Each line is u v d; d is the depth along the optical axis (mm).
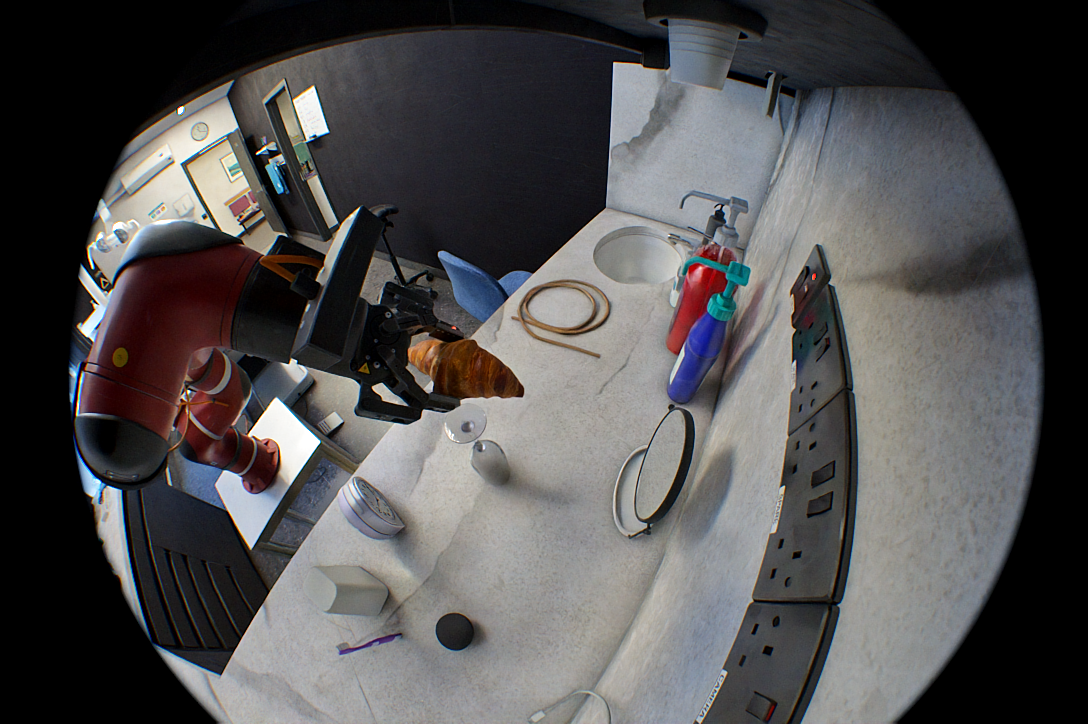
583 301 833
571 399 648
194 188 2075
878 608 62
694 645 191
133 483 82
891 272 134
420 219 2057
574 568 449
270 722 185
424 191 1808
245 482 678
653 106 790
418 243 2304
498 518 504
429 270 2507
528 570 449
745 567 199
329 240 3338
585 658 356
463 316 2204
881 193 148
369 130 1550
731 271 400
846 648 64
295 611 359
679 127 806
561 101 922
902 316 117
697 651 180
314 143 1886
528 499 525
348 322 164
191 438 414
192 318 118
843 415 151
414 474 552
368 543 464
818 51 120
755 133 686
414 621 386
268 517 630
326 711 245
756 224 876
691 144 832
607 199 1172
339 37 75
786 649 93
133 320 75
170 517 652
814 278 268
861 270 179
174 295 102
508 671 343
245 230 4375
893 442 102
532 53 794
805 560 125
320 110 1526
